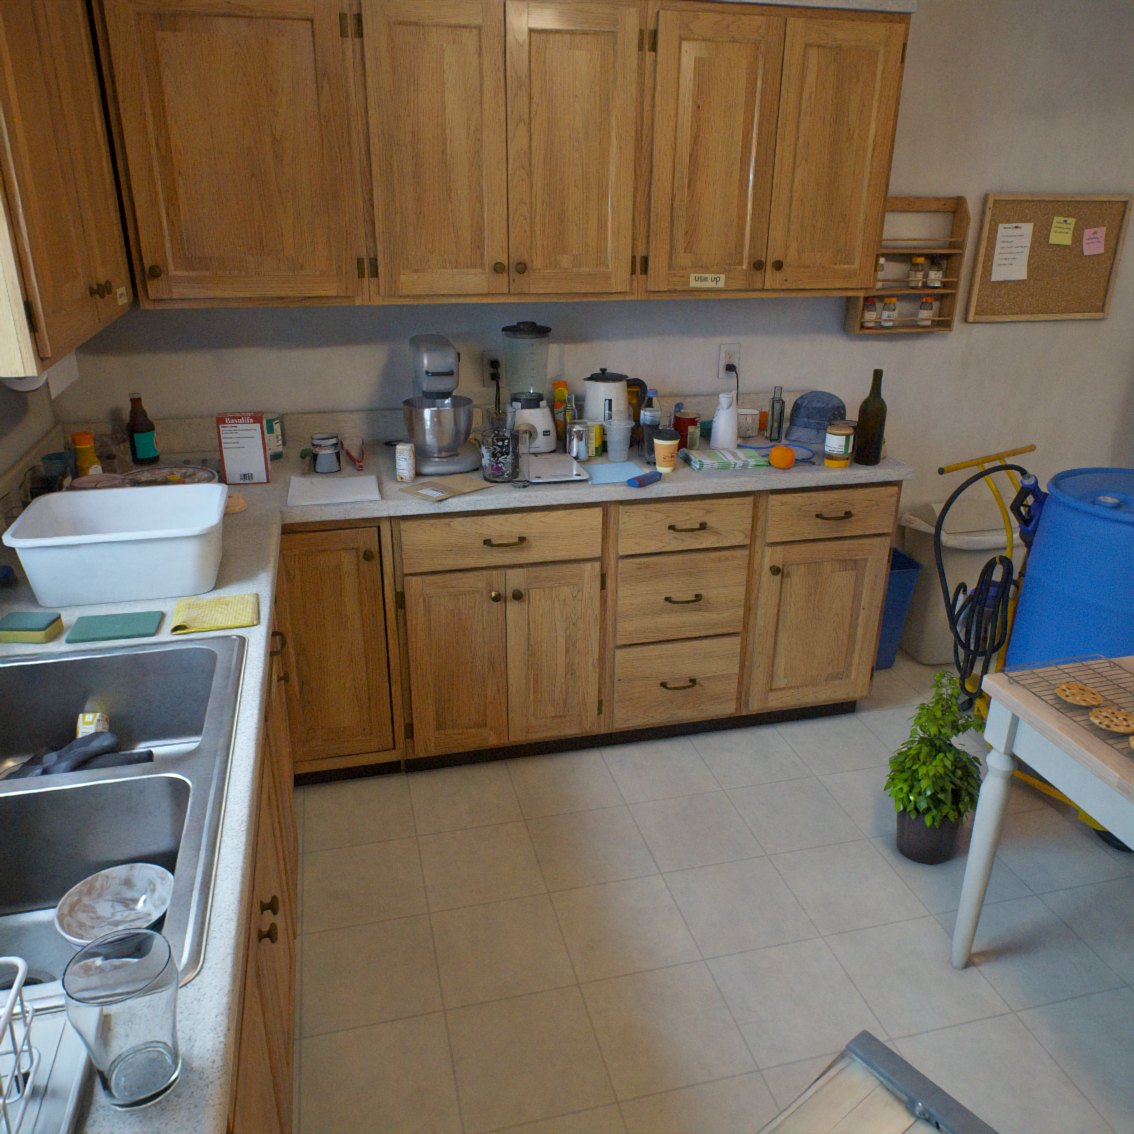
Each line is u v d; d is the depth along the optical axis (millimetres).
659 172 2596
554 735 2855
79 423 2754
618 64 2468
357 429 2953
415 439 2644
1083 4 3054
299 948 2224
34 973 1224
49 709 1639
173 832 1339
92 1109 841
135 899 1326
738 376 3233
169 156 2294
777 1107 1855
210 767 1327
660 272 2700
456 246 2536
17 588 1900
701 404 3214
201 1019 932
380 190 2437
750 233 2724
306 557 2480
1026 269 3339
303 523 2440
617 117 2516
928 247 3232
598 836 2617
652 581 2742
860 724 3177
